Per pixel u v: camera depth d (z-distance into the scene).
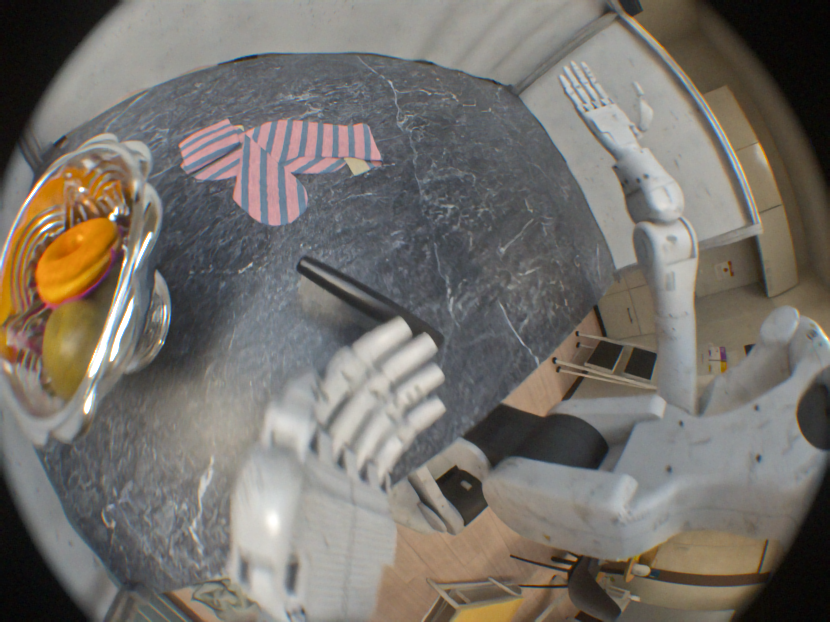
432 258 0.393
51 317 0.056
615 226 0.720
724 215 0.365
